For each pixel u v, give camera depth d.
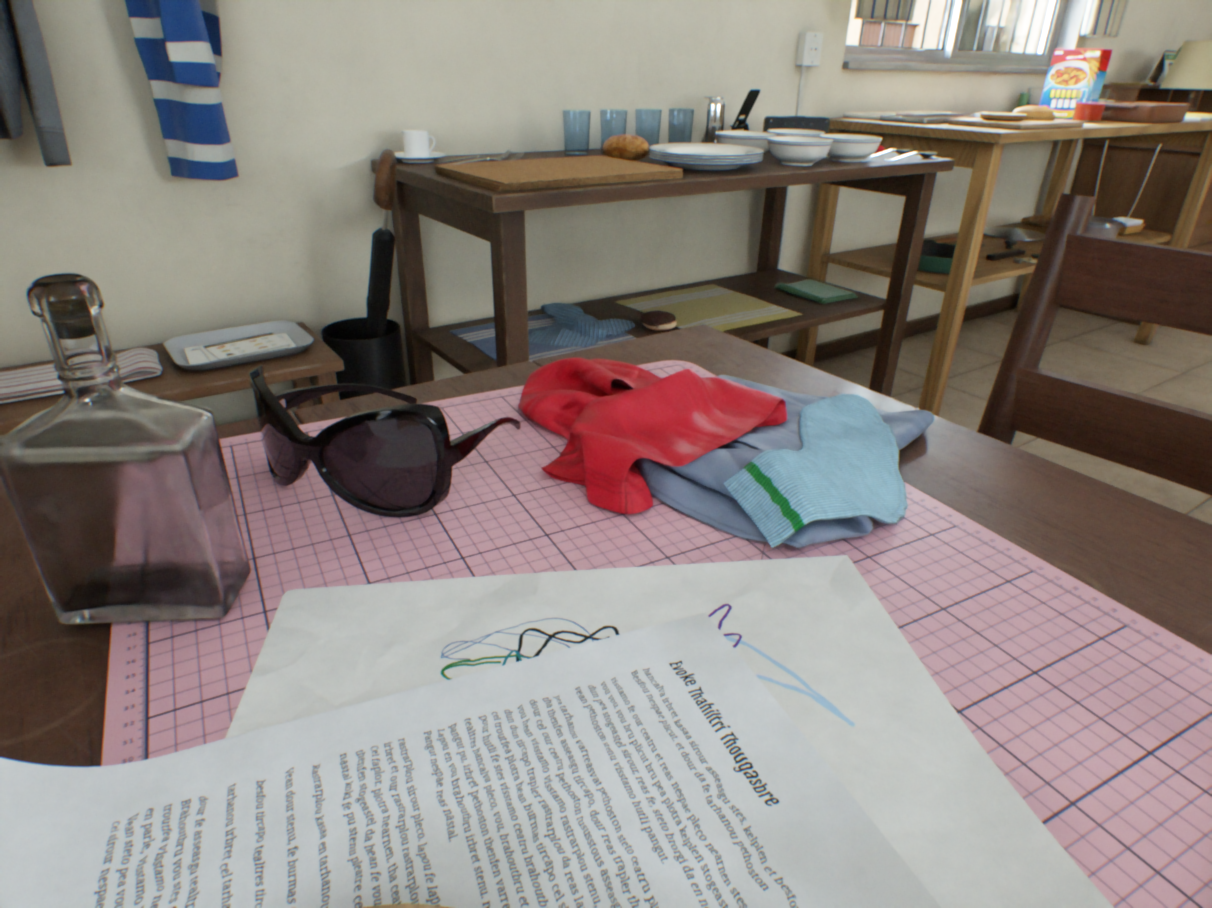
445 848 0.255
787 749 0.295
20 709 0.312
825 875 0.249
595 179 1.366
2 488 0.471
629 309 1.993
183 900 0.238
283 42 1.503
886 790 0.280
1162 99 3.346
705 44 2.058
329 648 0.342
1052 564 0.417
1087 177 3.385
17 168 1.349
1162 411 0.622
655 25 1.952
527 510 0.453
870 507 0.435
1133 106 2.411
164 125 1.384
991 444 0.551
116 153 1.420
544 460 0.510
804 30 2.233
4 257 1.386
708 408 0.537
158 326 1.572
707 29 2.044
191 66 1.313
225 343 1.549
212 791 0.273
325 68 1.562
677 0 1.959
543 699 0.316
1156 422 0.627
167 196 1.493
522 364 0.682
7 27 1.197
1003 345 3.092
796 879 0.248
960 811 0.272
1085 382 0.666
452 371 2.007
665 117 2.077
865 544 0.426
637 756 0.291
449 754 0.290
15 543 0.418
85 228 1.438
